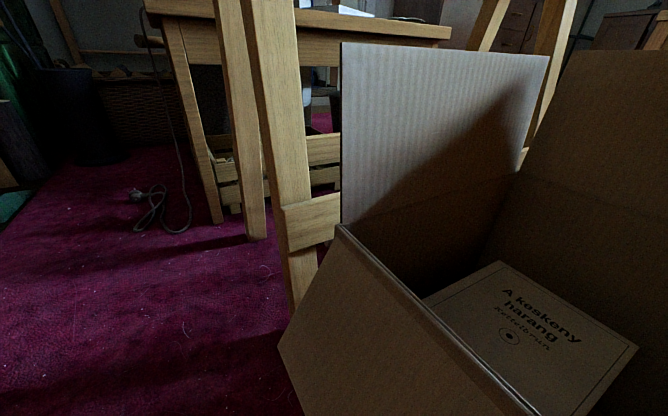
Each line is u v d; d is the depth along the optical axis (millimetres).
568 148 282
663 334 254
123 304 431
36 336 379
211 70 837
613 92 245
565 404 203
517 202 339
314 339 206
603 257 278
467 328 258
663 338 255
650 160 234
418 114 209
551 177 300
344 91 169
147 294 450
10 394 315
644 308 261
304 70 907
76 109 856
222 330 396
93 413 301
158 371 342
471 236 356
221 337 386
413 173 233
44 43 1160
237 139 422
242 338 385
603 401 309
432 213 277
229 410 307
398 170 222
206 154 555
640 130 235
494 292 300
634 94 234
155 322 404
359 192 209
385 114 192
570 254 303
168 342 377
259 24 221
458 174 269
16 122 761
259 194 511
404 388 143
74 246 554
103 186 802
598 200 269
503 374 221
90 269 497
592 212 276
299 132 269
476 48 568
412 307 147
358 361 170
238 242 582
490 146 279
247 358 360
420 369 138
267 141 265
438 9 1586
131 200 732
